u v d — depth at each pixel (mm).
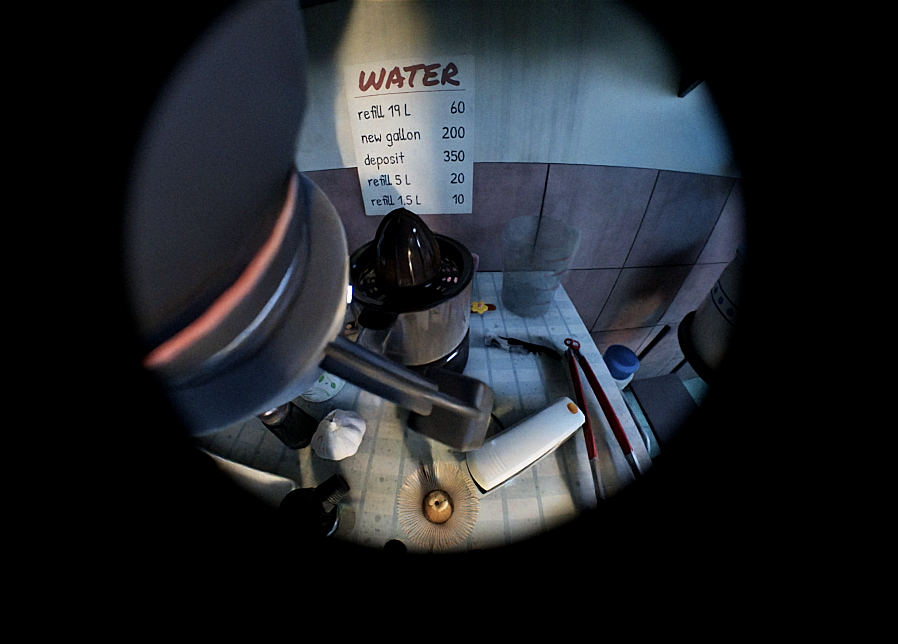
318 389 265
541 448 170
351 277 238
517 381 292
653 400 567
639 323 603
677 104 313
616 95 324
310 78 343
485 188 430
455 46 313
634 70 299
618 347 474
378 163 412
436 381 77
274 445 218
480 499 178
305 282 53
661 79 298
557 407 212
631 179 395
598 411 239
